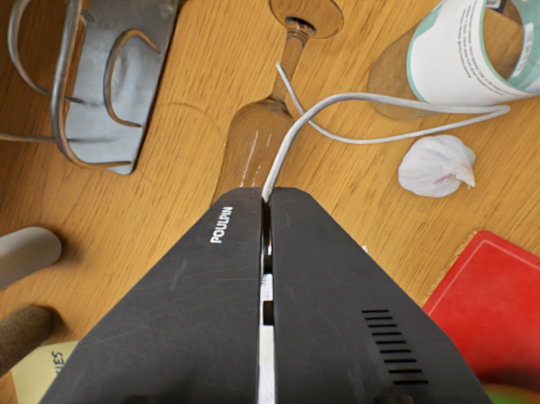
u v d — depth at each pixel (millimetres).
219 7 205
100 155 217
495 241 248
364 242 249
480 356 270
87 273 240
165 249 240
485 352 269
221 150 225
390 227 247
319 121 225
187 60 211
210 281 61
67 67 125
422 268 257
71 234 233
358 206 242
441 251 254
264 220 96
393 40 216
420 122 230
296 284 61
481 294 257
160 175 227
